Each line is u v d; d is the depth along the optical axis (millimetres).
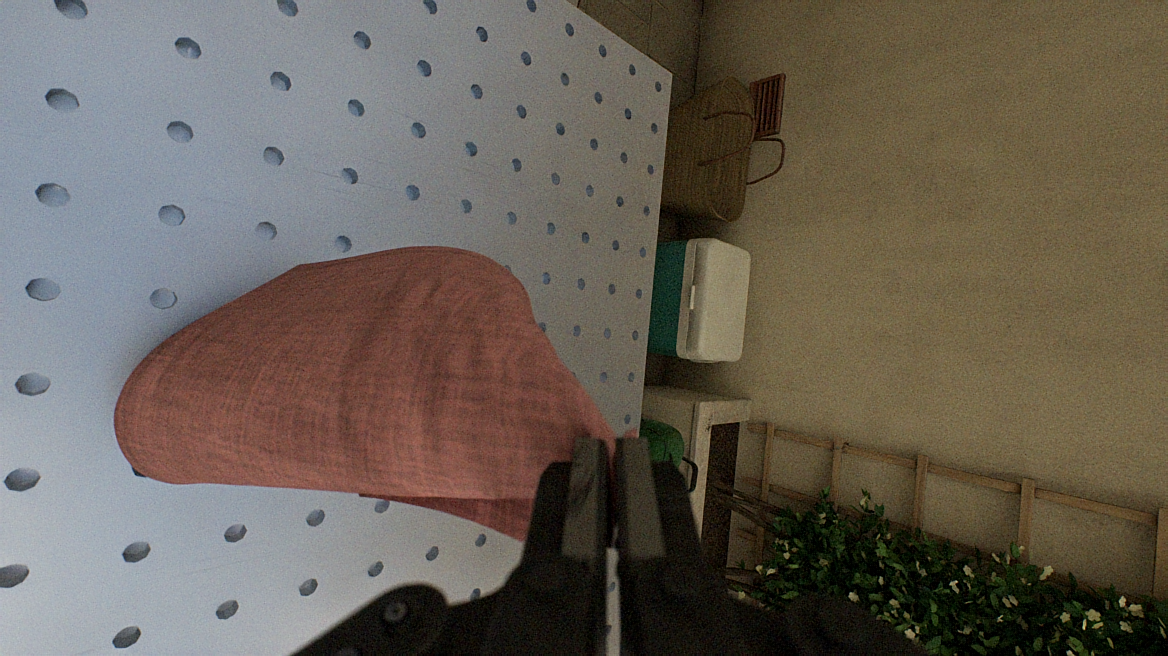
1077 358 1138
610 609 616
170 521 318
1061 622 1024
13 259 267
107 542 298
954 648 1169
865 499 1338
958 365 1289
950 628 1179
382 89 392
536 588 67
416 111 412
